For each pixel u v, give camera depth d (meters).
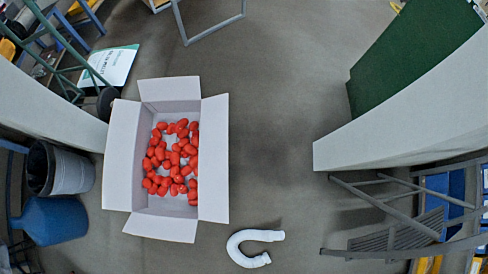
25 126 0.301
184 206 0.762
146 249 0.684
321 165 0.753
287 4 1.226
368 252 0.387
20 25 0.354
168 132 0.828
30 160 0.458
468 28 0.151
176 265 0.669
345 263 0.670
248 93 0.951
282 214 0.767
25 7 0.344
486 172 0.234
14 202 0.560
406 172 0.824
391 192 0.788
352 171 0.832
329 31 1.146
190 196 0.708
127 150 0.668
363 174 0.826
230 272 0.670
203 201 0.622
